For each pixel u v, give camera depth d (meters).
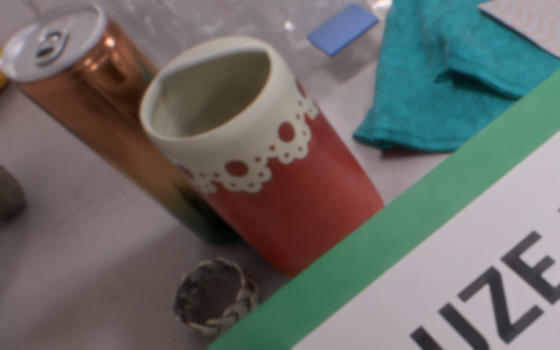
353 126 0.416
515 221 0.159
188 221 0.354
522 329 0.143
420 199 0.170
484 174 0.170
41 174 0.466
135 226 0.414
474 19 0.392
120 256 0.403
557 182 0.163
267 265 0.371
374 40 0.459
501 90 0.373
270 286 0.362
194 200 0.338
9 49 0.275
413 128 0.382
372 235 0.168
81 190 0.446
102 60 0.266
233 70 0.303
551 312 0.144
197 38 0.513
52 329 0.383
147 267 0.392
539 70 0.379
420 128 0.384
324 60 0.460
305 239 0.319
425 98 0.393
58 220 0.434
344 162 0.318
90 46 0.261
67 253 0.415
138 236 0.408
